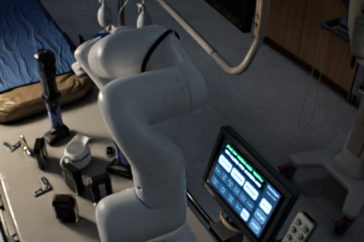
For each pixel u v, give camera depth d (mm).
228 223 1106
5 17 2047
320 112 2866
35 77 1556
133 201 646
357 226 2053
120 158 1219
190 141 2602
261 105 2918
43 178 1237
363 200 1982
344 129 2717
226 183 1094
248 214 1029
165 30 701
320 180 2337
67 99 1524
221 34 3792
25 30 1902
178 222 671
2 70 1604
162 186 621
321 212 2143
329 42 2933
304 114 2844
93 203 1173
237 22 1562
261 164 980
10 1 2231
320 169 2410
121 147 598
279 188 931
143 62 680
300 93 3050
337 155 2225
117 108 582
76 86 1527
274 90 3073
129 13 4157
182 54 666
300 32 3181
